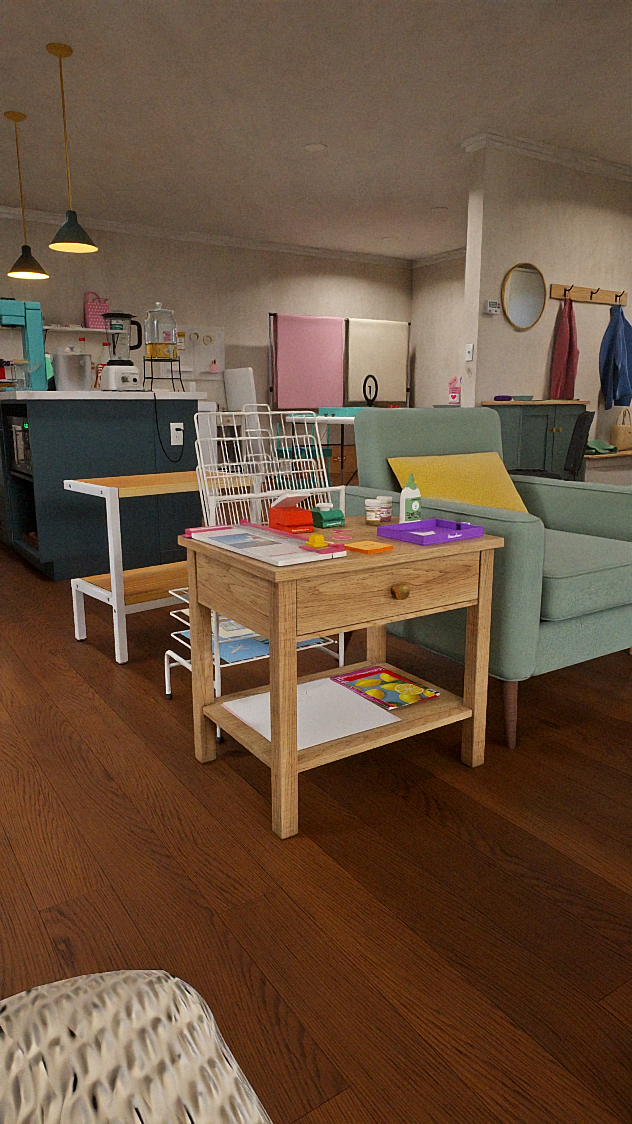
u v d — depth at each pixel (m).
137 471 3.736
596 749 1.850
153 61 3.846
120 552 2.384
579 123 4.731
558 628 1.876
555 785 1.678
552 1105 0.920
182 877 1.359
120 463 3.680
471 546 1.598
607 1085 0.947
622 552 2.047
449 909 1.271
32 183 5.971
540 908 1.273
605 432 6.108
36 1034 0.227
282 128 4.783
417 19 3.436
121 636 2.434
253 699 1.781
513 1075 0.961
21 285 6.907
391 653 2.557
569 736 1.922
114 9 3.342
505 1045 1.005
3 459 3.949
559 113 4.564
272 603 1.384
